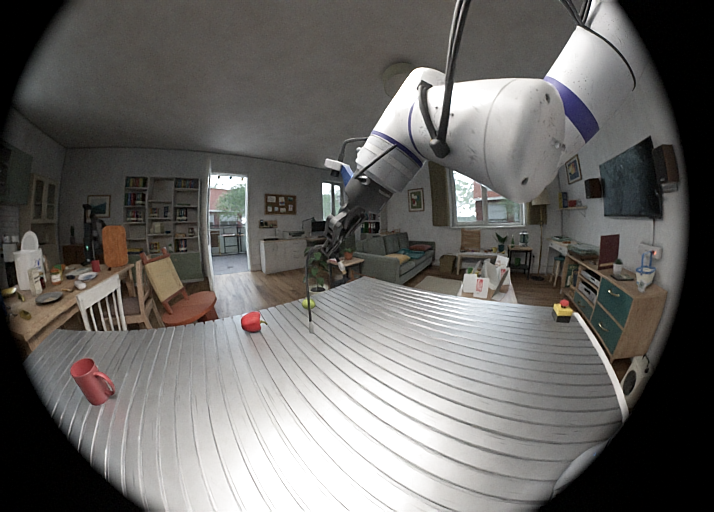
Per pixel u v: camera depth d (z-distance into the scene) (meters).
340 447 0.140
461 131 0.100
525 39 0.440
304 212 4.513
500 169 0.078
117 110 0.785
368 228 4.909
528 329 0.306
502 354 0.269
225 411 0.176
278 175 4.014
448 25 0.674
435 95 0.124
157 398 0.119
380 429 0.175
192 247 2.585
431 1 0.515
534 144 0.054
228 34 0.722
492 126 0.072
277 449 0.123
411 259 2.694
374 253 2.774
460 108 0.095
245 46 0.897
